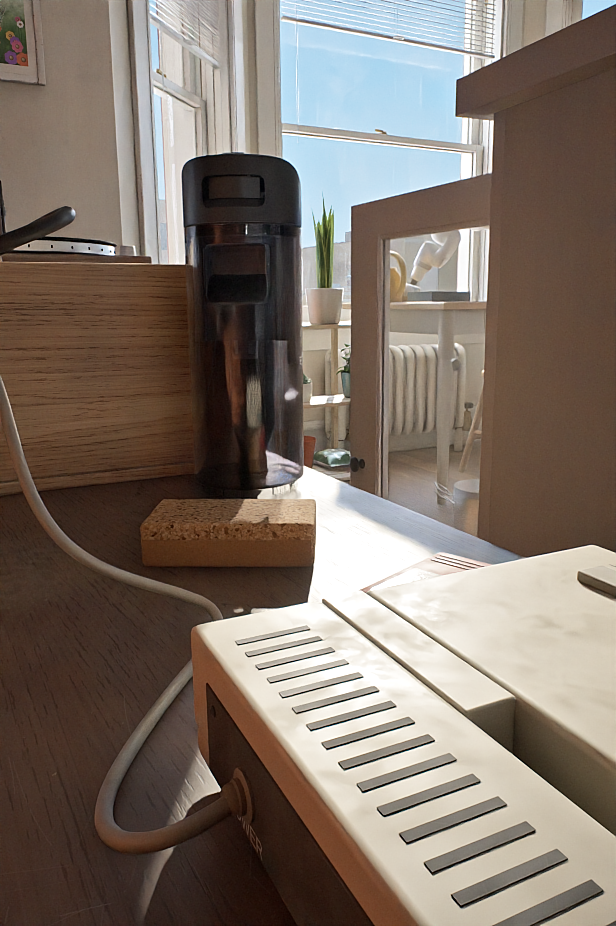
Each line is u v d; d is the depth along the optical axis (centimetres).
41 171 205.6
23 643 36.2
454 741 18.3
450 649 23.3
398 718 19.4
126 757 26.0
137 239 227.3
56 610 40.1
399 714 19.6
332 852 15.9
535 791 16.4
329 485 66.9
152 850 19.7
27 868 21.7
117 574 34.8
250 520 46.4
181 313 68.4
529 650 23.1
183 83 283.7
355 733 18.7
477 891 13.6
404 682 21.2
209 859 22.0
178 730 28.7
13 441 32.5
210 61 272.7
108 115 211.1
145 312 66.9
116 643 36.1
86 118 208.5
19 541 51.9
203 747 24.9
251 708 20.1
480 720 19.9
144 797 24.8
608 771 17.6
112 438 67.6
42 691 31.7
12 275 61.4
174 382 69.3
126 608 40.3
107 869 21.6
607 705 19.9
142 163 223.9
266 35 301.5
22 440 64.1
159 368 68.4
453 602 26.8
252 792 20.3
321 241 275.4
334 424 304.6
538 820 15.5
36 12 196.2
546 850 14.6
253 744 20.0
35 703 30.7
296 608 26.4
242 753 20.8
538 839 14.9
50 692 31.6
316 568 46.1
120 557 48.4
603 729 18.8
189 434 70.9
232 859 22.0
